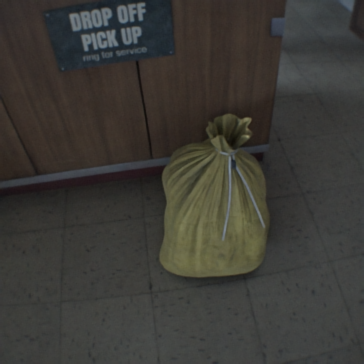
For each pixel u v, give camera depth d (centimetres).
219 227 94.7
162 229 130.3
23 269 121.2
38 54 96.0
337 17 241.8
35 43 93.2
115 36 95.7
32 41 92.6
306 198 135.6
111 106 114.3
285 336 101.7
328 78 187.8
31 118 112.6
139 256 123.5
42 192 144.7
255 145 136.7
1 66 96.4
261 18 97.2
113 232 130.5
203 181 91.4
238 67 109.4
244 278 115.8
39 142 120.8
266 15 96.6
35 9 85.6
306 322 104.0
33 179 133.0
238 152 92.4
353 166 144.9
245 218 93.1
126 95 111.9
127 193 142.1
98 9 88.8
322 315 104.9
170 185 98.5
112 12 90.1
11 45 92.1
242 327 104.8
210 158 92.4
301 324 103.7
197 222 92.2
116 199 140.4
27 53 95.0
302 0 263.1
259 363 96.8
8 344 102.5
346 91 179.6
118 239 128.4
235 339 102.4
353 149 151.4
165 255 103.7
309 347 98.5
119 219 134.1
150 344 102.8
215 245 97.3
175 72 108.1
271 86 116.5
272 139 157.7
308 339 100.2
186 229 92.7
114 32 94.7
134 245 126.5
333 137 156.9
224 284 114.9
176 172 97.2
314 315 105.2
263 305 109.1
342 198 134.4
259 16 96.7
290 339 100.9
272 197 136.9
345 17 242.3
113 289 115.6
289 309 107.4
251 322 105.7
